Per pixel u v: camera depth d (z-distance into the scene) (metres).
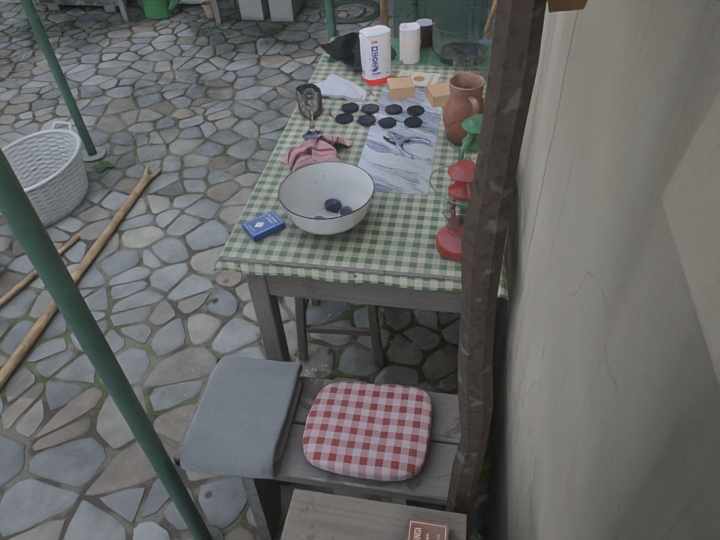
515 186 1.787
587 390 0.635
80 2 4.800
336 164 1.571
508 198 0.592
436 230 1.507
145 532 1.743
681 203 0.408
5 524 1.786
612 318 0.559
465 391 0.809
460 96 1.675
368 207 1.476
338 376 2.115
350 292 1.542
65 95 2.999
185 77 3.916
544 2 0.468
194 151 3.259
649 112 0.500
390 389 1.474
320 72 2.193
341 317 2.317
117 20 4.718
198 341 2.262
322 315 2.326
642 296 0.475
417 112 1.927
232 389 1.486
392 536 0.942
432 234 1.497
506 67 0.492
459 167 1.287
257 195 1.656
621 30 0.625
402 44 2.164
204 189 2.987
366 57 2.036
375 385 1.489
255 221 1.540
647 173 0.490
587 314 0.665
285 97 3.660
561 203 0.909
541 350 0.985
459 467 0.963
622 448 0.495
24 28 4.665
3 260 2.663
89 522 1.774
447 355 2.153
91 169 3.168
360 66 2.213
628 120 0.564
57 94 3.823
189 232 2.749
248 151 3.222
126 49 4.292
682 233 0.401
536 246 1.165
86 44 4.392
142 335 2.296
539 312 1.045
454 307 1.511
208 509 1.782
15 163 2.946
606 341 0.573
